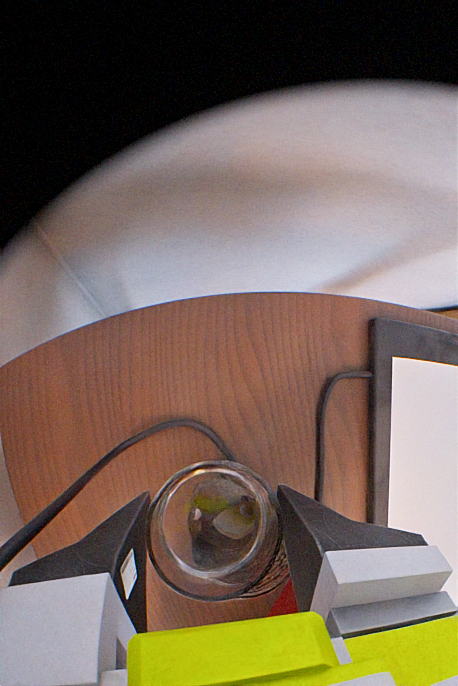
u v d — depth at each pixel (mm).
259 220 169
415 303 590
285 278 385
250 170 72
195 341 132
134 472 153
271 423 194
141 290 245
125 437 138
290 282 410
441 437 271
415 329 197
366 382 216
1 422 67
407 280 428
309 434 215
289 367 178
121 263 141
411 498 289
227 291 388
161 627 216
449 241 246
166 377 135
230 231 177
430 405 245
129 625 65
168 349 125
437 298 531
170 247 162
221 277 314
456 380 244
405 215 186
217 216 134
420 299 552
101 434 126
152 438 150
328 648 51
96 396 111
